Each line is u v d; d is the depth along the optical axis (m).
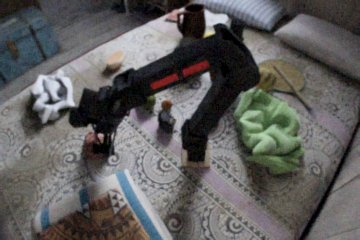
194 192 0.659
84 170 0.699
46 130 0.794
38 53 1.862
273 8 1.219
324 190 0.674
